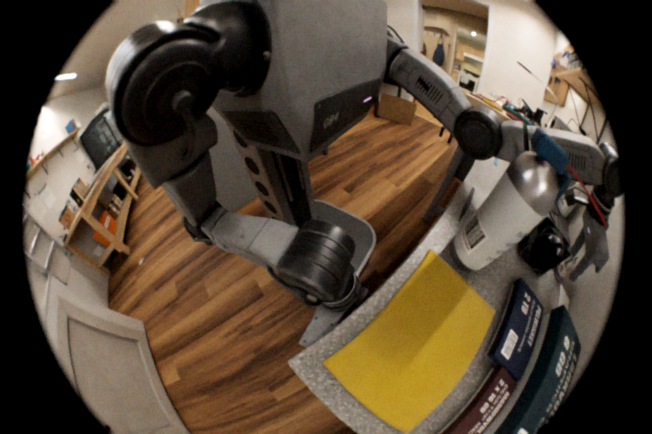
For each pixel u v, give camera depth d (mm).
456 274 183
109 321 366
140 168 90
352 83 195
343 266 171
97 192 710
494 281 166
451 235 221
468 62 3034
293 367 144
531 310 101
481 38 1590
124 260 1033
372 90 256
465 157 645
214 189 248
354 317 175
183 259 1041
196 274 970
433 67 205
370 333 160
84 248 591
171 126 85
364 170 1428
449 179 760
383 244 1024
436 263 197
